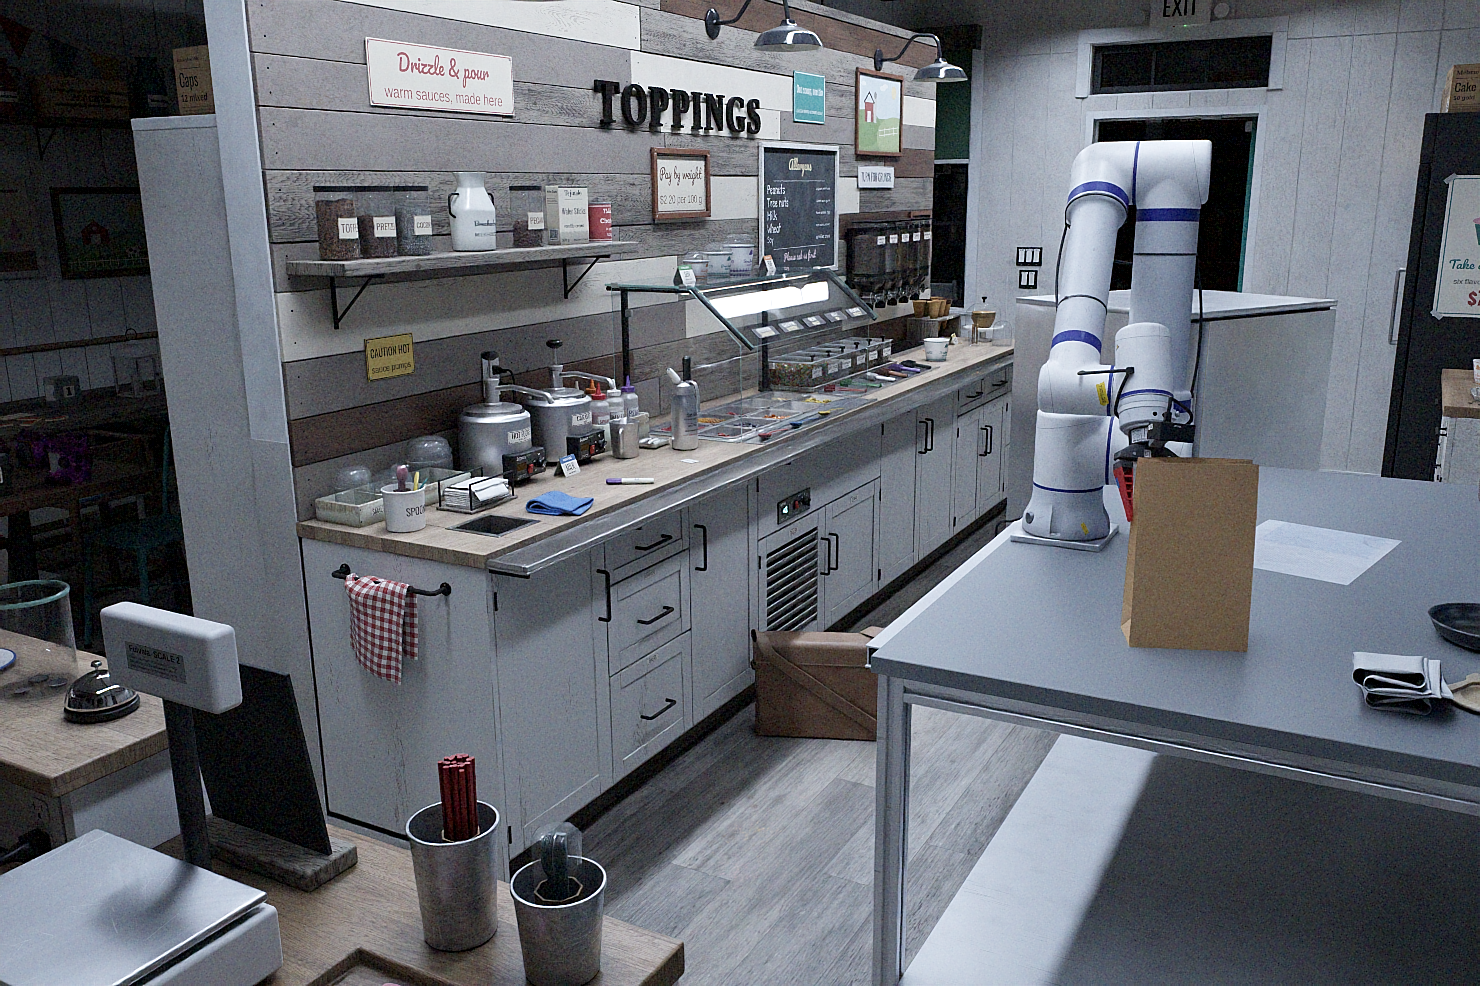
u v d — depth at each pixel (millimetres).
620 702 3294
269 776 1408
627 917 2914
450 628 2830
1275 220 6856
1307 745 1818
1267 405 3870
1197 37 6843
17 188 6028
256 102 2761
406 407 3272
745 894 3005
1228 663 2088
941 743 3813
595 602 3136
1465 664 2074
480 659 2805
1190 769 3118
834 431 4218
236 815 1474
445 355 3381
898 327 6321
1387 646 2158
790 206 5092
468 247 3235
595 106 3854
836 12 5268
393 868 1424
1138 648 2159
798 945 2800
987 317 6374
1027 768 3644
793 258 5169
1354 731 1824
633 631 3321
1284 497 3194
